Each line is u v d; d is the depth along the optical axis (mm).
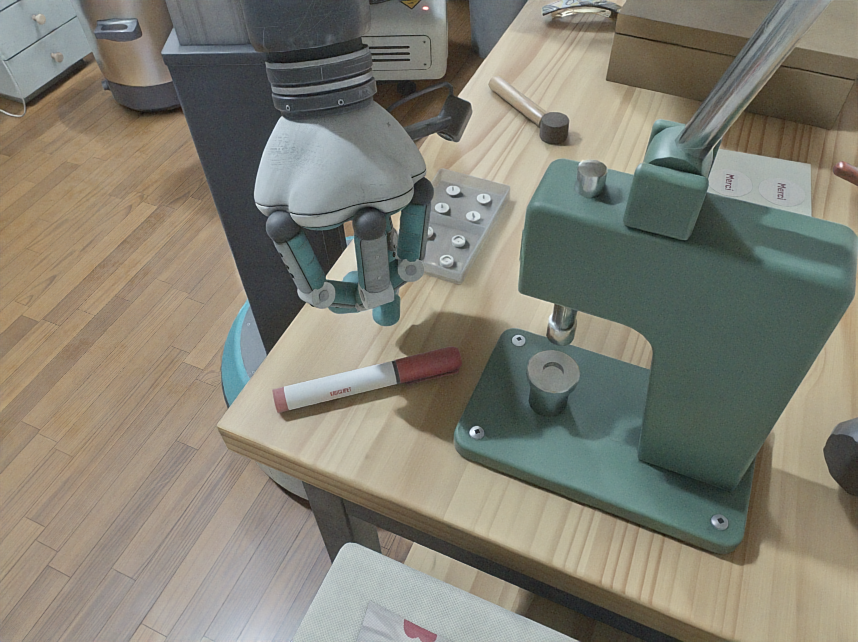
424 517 439
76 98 2410
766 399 347
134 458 1481
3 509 1413
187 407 1562
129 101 2271
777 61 245
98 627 1258
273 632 1243
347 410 484
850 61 629
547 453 440
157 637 1243
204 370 1628
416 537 558
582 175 314
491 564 532
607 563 410
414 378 490
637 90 735
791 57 649
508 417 459
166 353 1665
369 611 394
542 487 443
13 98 2400
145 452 1490
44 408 1571
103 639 1244
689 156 282
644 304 335
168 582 1307
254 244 1004
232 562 1328
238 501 1410
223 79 800
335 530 633
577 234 321
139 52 2130
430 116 2278
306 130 377
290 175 386
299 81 364
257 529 1370
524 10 857
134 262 1871
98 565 1332
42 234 1955
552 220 321
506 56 788
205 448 1492
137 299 1782
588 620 796
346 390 481
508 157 666
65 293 1803
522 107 699
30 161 2180
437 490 443
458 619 392
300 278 415
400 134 404
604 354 510
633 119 701
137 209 2014
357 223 382
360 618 394
